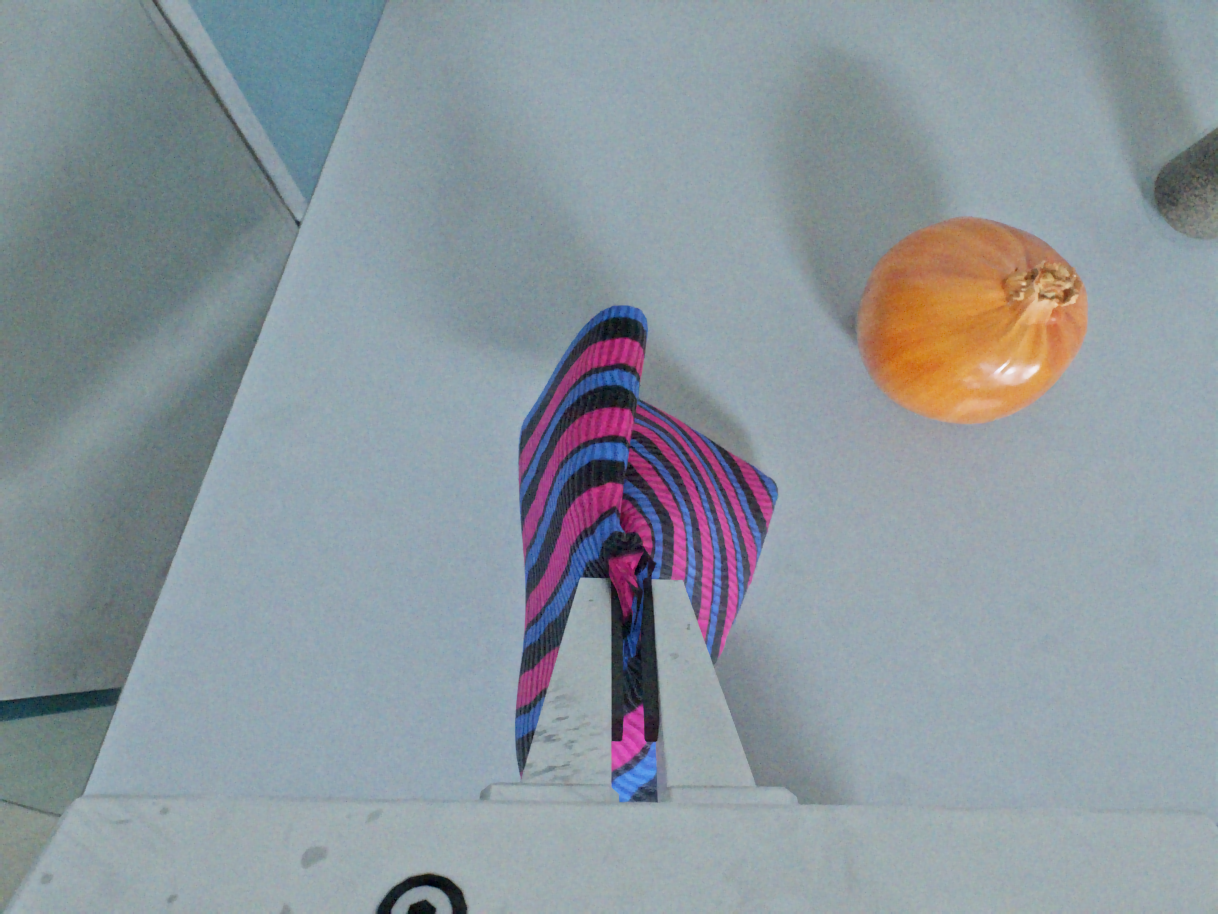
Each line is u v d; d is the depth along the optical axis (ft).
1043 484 1.042
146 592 2.891
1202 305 1.108
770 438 1.029
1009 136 1.139
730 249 1.076
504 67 1.106
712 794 0.370
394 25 1.108
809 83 1.134
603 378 0.634
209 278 2.742
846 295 1.075
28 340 2.014
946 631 0.996
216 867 0.264
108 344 2.318
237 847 0.270
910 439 1.042
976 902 0.265
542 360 1.029
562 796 0.366
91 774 0.900
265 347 1.008
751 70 1.132
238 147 2.700
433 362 1.019
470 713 0.940
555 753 0.394
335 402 1.000
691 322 1.053
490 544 0.979
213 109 2.507
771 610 0.987
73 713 3.168
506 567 0.975
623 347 0.652
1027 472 1.044
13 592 2.208
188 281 2.625
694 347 1.046
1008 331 0.850
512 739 0.937
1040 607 1.010
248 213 2.876
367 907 0.255
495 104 1.095
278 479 0.977
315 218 1.045
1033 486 1.041
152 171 2.303
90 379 2.283
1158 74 1.176
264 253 3.067
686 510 0.669
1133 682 1.000
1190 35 1.194
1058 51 1.172
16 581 2.208
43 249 1.982
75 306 2.145
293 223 3.233
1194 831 0.289
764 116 1.119
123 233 2.253
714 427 1.027
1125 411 1.070
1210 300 1.110
